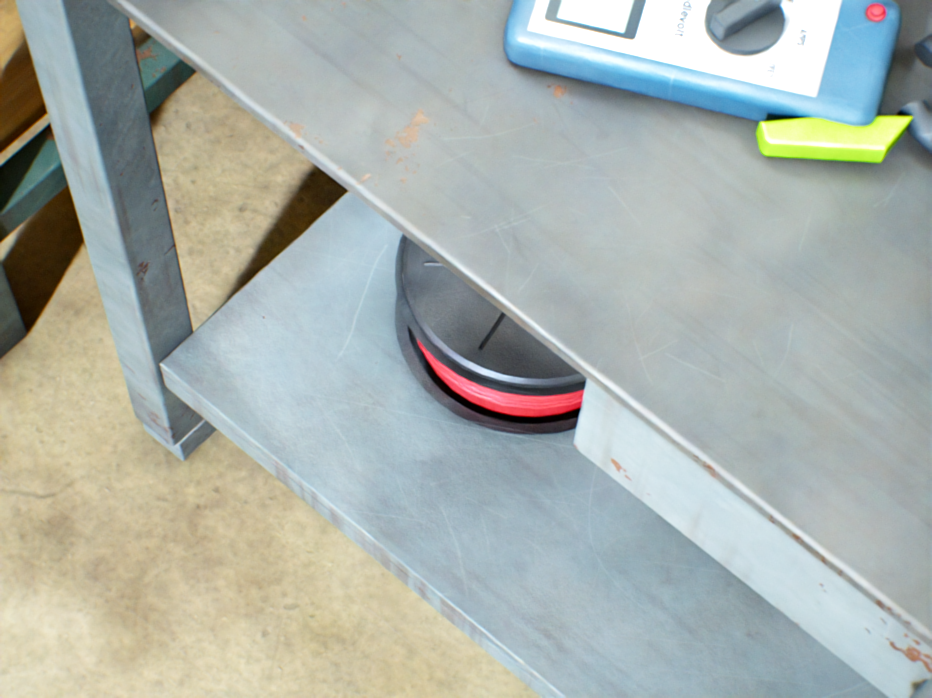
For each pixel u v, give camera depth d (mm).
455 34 1077
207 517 1889
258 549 1881
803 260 1041
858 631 1059
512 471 1683
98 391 1925
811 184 1055
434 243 1039
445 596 1649
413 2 1082
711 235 1044
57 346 1938
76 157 1425
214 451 1909
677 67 1043
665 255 1040
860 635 1061
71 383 1927
